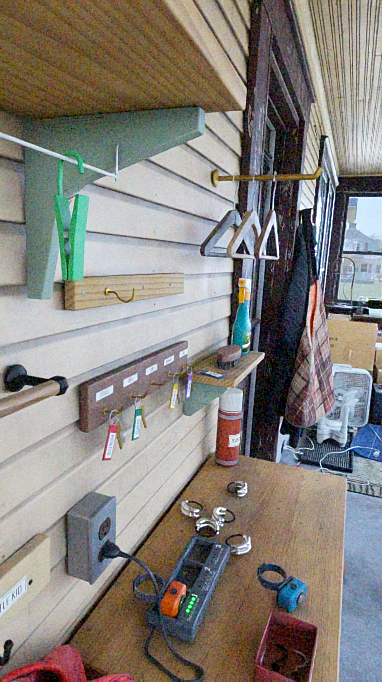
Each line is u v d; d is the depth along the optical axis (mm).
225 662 668
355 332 4136
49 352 578
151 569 857
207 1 943
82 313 635
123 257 731
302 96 2071
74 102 414
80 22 269
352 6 1948
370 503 2713
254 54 1261
